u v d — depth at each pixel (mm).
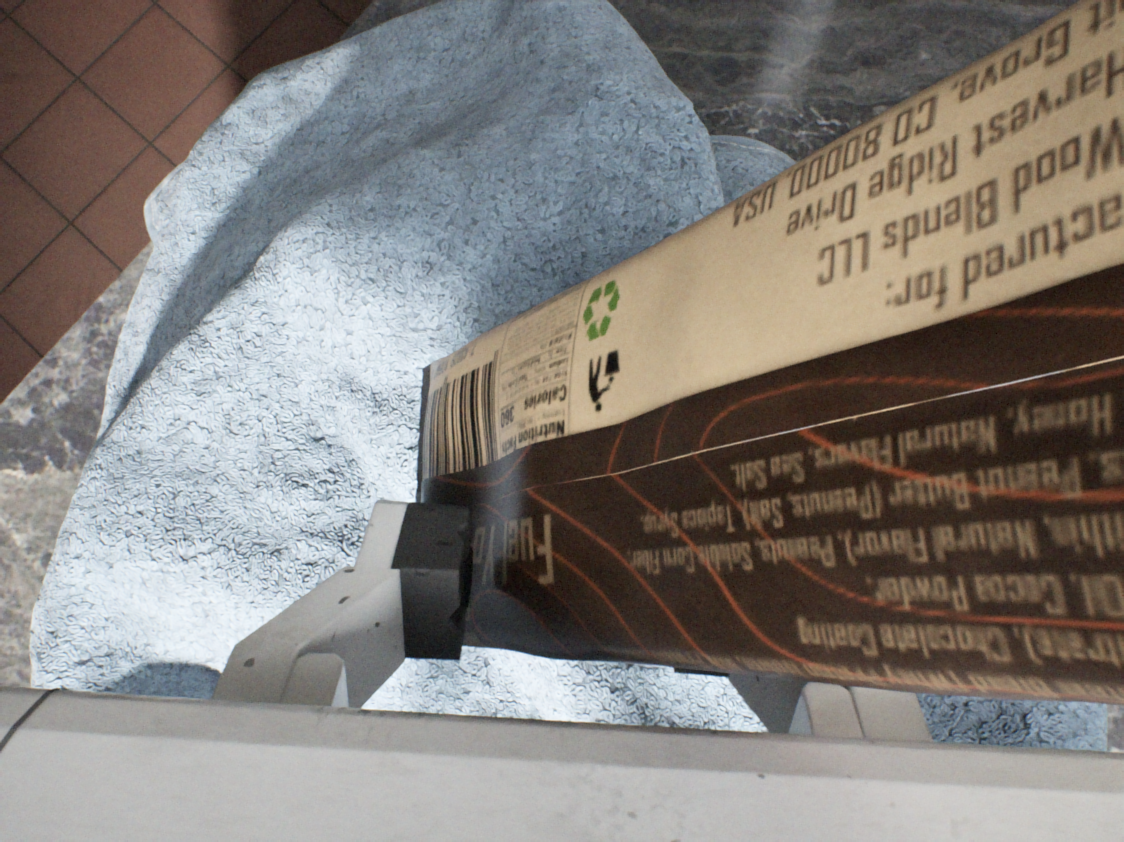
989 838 85
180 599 247
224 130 336
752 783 88
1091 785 90
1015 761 93
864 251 84
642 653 111
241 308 259
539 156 255
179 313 299
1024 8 370
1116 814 87
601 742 92
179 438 253
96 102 1240
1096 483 61
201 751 88
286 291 258
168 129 1227
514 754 90
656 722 224
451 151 262
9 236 1211
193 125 1227
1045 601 65
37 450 357
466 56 320
